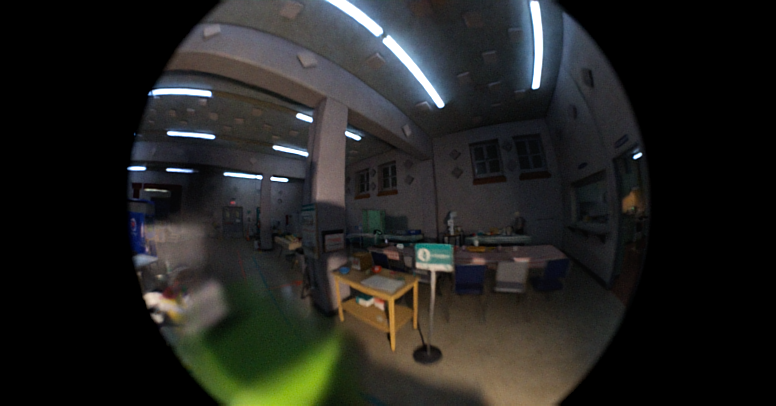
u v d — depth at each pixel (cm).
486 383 53.2
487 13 79.0
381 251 314.3
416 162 581.1
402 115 384.9
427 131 495.3
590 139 104.0
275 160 575.9
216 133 279.8
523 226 320.9
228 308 8.3
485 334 118.9
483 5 66.8
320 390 5.5
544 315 102.1
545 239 304.7
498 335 109.3
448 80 257.1
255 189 878.2
